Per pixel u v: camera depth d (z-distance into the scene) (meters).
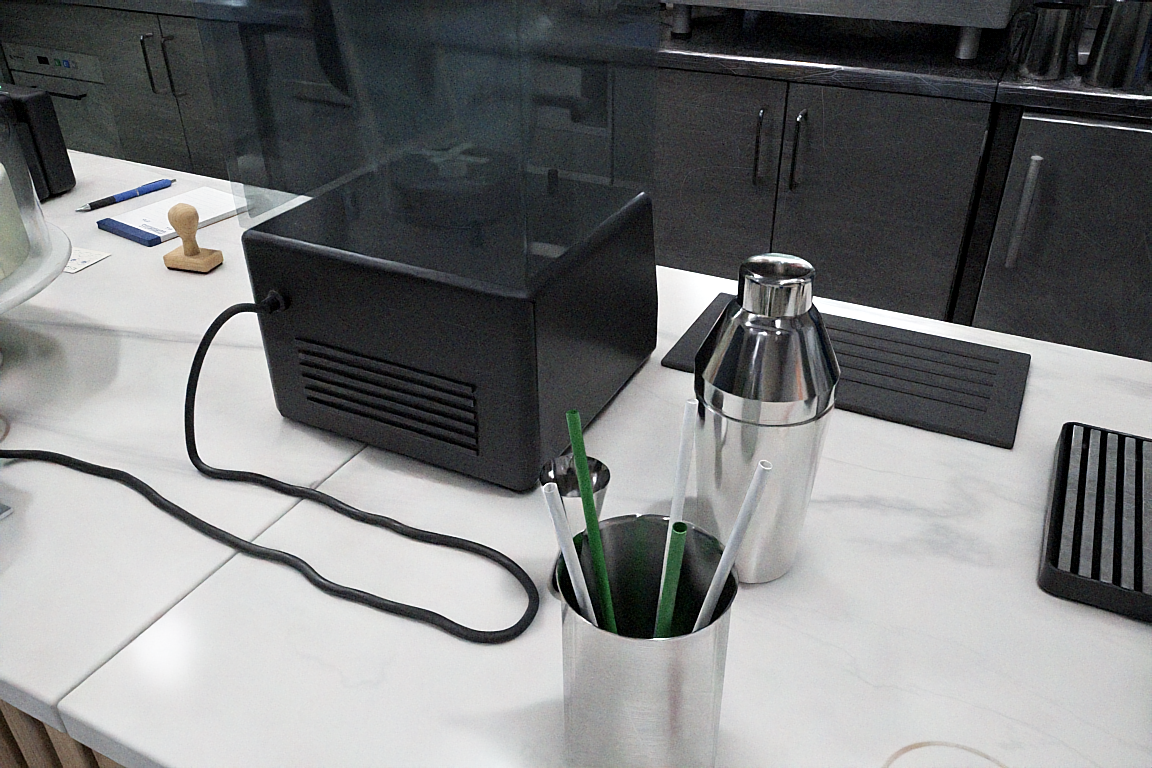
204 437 0.767
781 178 2.105
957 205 1.960
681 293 0.987
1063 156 1.794
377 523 0.668
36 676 0.557
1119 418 0.781
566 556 0.408
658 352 0.881
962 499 0.692
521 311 0.613
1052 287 1.916
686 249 2.299
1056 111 1.813
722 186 2.178
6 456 0.733
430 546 0.652
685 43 2.113
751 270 0.528
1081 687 0.545
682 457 0.450
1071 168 1.797
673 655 0.414
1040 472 0.719
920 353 0.862
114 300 0.981
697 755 0.462
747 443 0.550
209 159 2.905
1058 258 1.885
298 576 0.627
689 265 2.316
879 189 2.018
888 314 0.943
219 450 0.751
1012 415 0.773
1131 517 0.641
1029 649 0.569
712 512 0.599
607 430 0.771
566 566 0.455
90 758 0.670
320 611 0.600
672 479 0.715
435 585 0.619
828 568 0.630
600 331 0.727
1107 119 1.781
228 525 0.672
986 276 1.966
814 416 0.547
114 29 2.825
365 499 0.696
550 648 0.572
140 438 0.766
